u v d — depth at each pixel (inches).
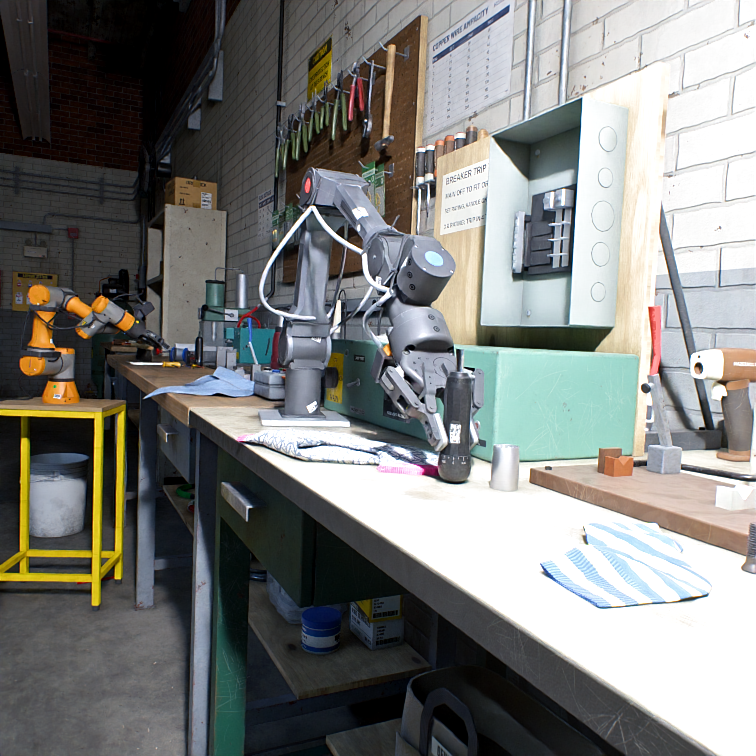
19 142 336.66
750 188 43.94
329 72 112.40
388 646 73.50
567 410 36.39
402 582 20.49
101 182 351.97
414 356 31.21
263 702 62.95
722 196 45.78
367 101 88.57
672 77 49.63
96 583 97.70
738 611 16.44
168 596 104.42
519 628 15.37
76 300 98.21
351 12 104.38
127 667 82.24
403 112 85.69
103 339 335.55
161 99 289.60
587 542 21.10
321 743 68.70
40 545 125.55
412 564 19.94
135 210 362.40
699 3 47.61
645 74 38.38
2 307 338.87
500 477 28.52
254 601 84.44
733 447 39.28
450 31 77.76
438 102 80.10
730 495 23.82
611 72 55.11
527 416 35.25
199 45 217.26
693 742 11.19
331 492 26.93
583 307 39.12
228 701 51.52
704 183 47.06
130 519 144.86
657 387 29.77
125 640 89.25
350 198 39.04
